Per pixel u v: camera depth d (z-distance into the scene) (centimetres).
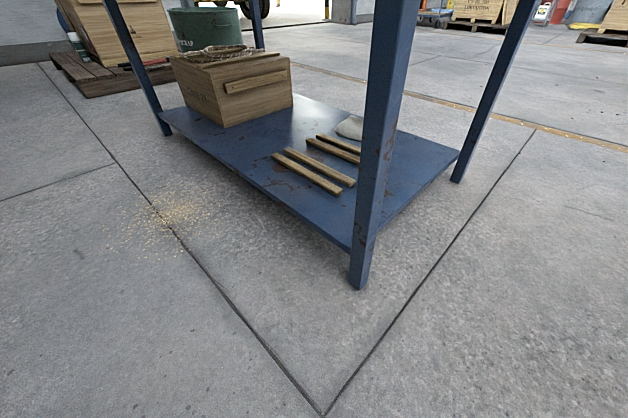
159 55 212.1
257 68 111.2
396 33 29.8
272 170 87.8
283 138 106.2
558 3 558.1
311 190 79.4
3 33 232.7
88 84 172.6
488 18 449.0
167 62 206.8
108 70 185.9
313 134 109.3
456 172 102.1
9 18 231.5
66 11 190.5
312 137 107.2
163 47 211.2
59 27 254.6
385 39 31.0
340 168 89.2
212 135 107.6
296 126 115.4
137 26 194.1
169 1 306.3
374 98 36.0
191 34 147.2
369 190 45.8
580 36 373.2
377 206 49.4
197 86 111.7
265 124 116.7
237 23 158.1
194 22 143.2
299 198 76.4
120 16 102.0
